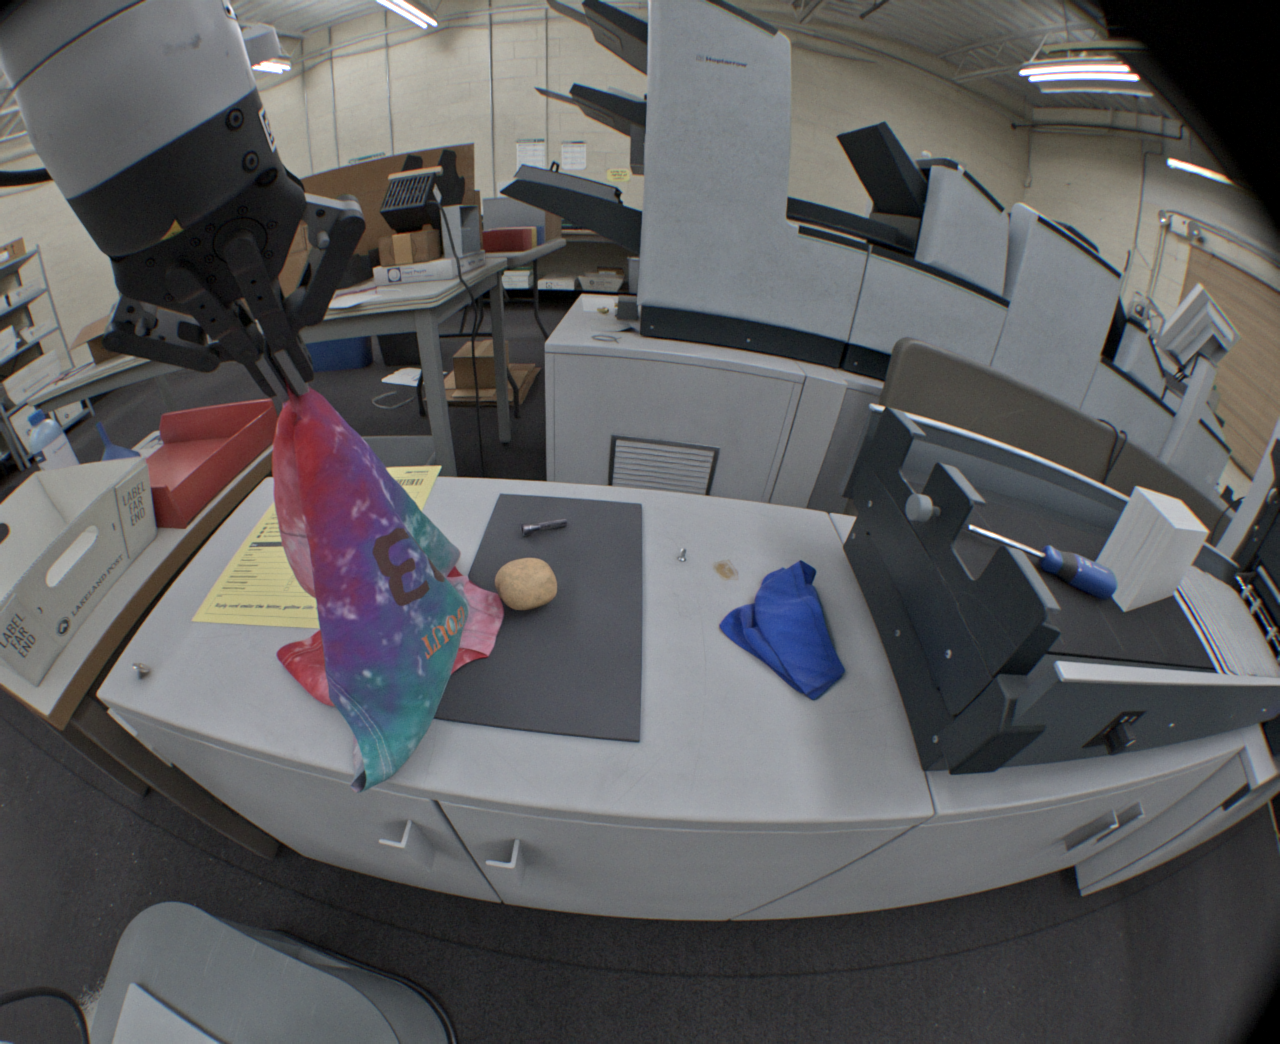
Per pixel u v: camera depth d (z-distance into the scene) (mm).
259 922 679
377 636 286
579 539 476
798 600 381
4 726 875
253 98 73
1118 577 253
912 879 446
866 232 773
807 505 1215
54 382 1080
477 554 461
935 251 676
